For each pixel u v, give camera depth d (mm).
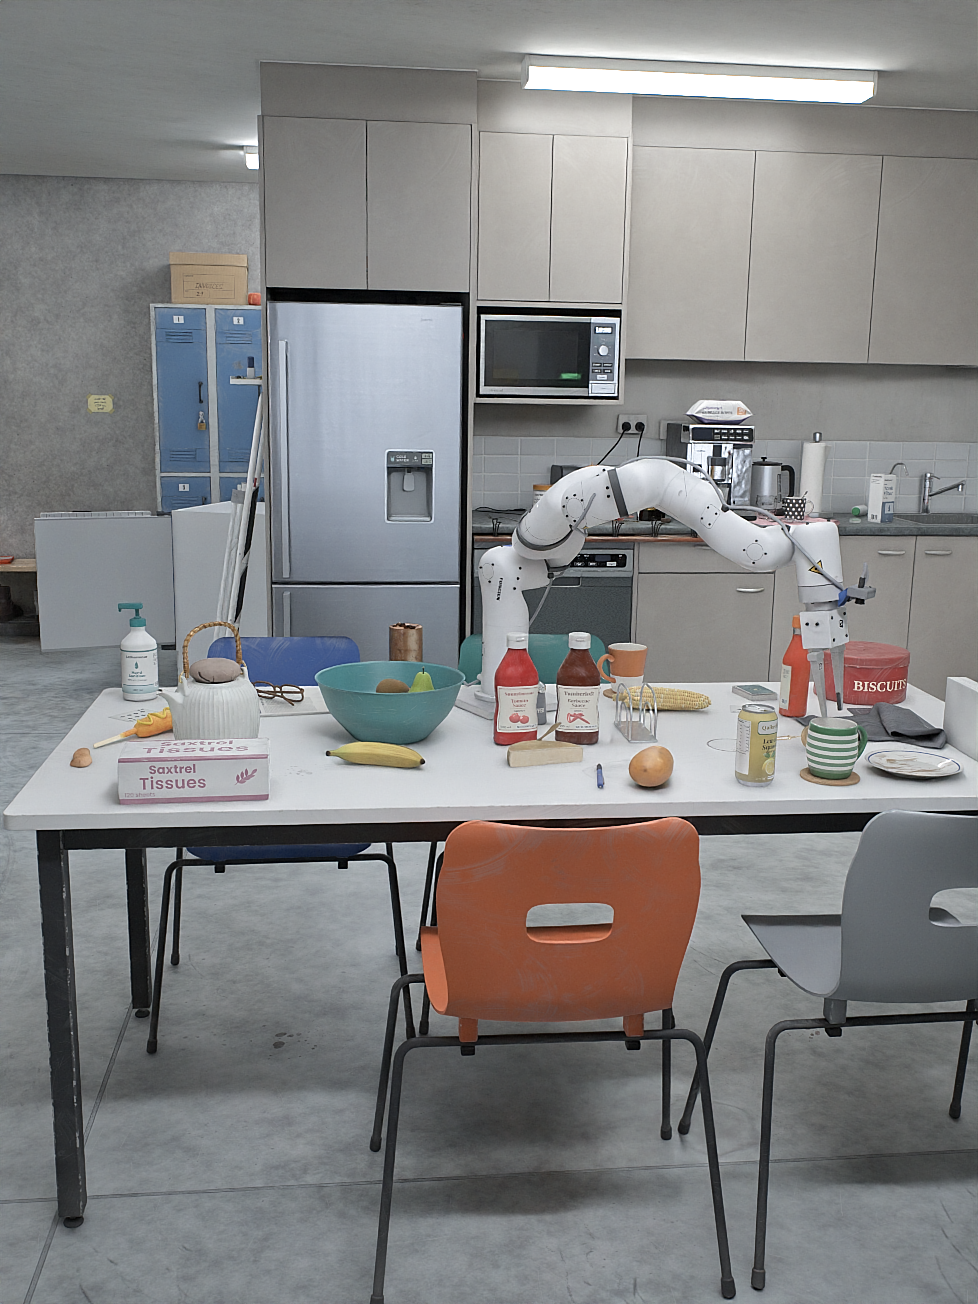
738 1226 2137
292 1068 2614
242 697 2152
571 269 4624
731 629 4895
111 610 5783
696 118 4715
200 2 3652
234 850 2612
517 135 4509
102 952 3138
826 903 3521
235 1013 2841
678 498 2250
